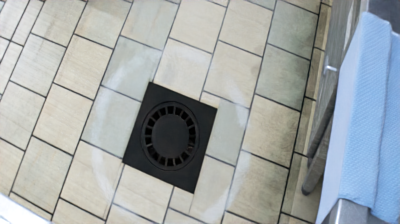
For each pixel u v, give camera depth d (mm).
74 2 2109
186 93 1944
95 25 2061
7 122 1866
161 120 1897
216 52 2023
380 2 985
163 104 1925
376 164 833
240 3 2127
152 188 1783
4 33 2037
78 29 2051
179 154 1845
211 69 1990
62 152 1825
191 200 1770
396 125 891
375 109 880
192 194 1779
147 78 1965
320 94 1698
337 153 914
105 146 1842
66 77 1956
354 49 992
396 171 853
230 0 2132
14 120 1870
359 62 919
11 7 2095
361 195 810
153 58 2003
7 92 1920
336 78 1365
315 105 1787
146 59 2000
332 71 1489
